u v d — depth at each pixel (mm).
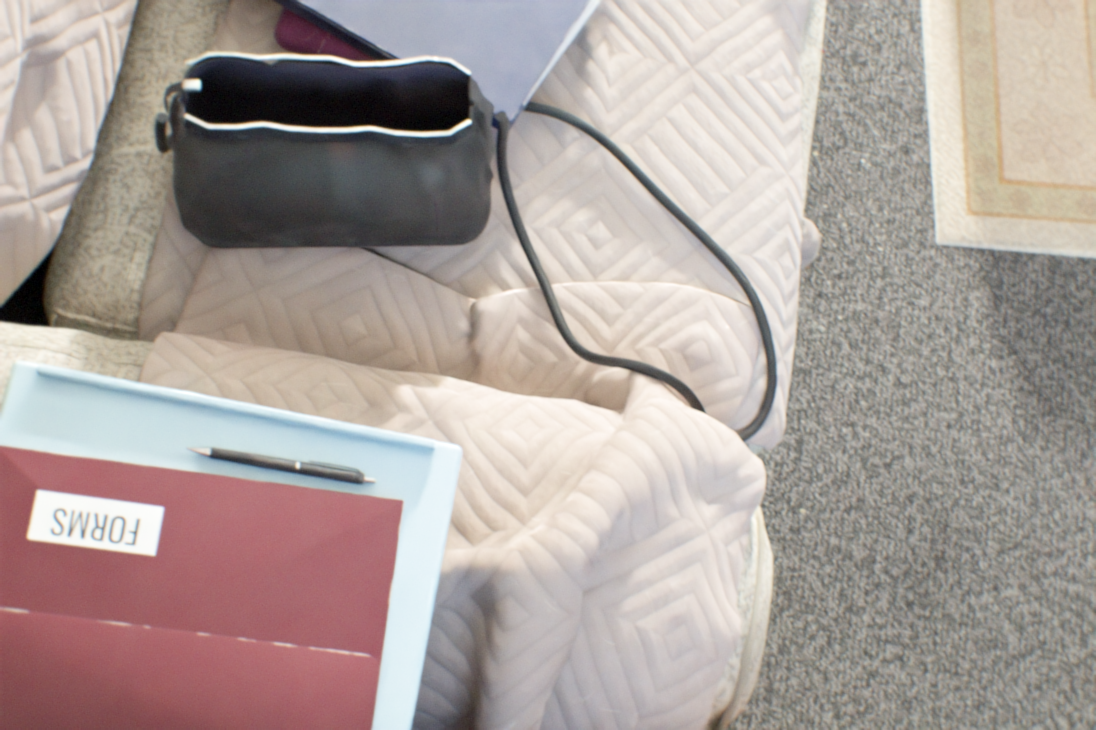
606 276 1497
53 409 1195
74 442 1190
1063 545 1977
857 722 1884
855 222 2060
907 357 2019
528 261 1475
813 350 2005
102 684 1137
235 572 1171
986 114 2121
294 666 1157
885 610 1925
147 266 1458
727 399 1476
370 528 1194
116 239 1465
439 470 1220
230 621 1161
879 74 2124
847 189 2072
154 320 1445
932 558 1951
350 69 1353
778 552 1928
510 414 1344
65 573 1155
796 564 1926
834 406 1988
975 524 1970
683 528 1309
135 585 1160
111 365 1310
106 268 1456
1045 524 1982
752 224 1533
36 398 1195
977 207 2081
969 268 2064
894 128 2105
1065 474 2003
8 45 1266
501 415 1341
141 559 1165
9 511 1162
